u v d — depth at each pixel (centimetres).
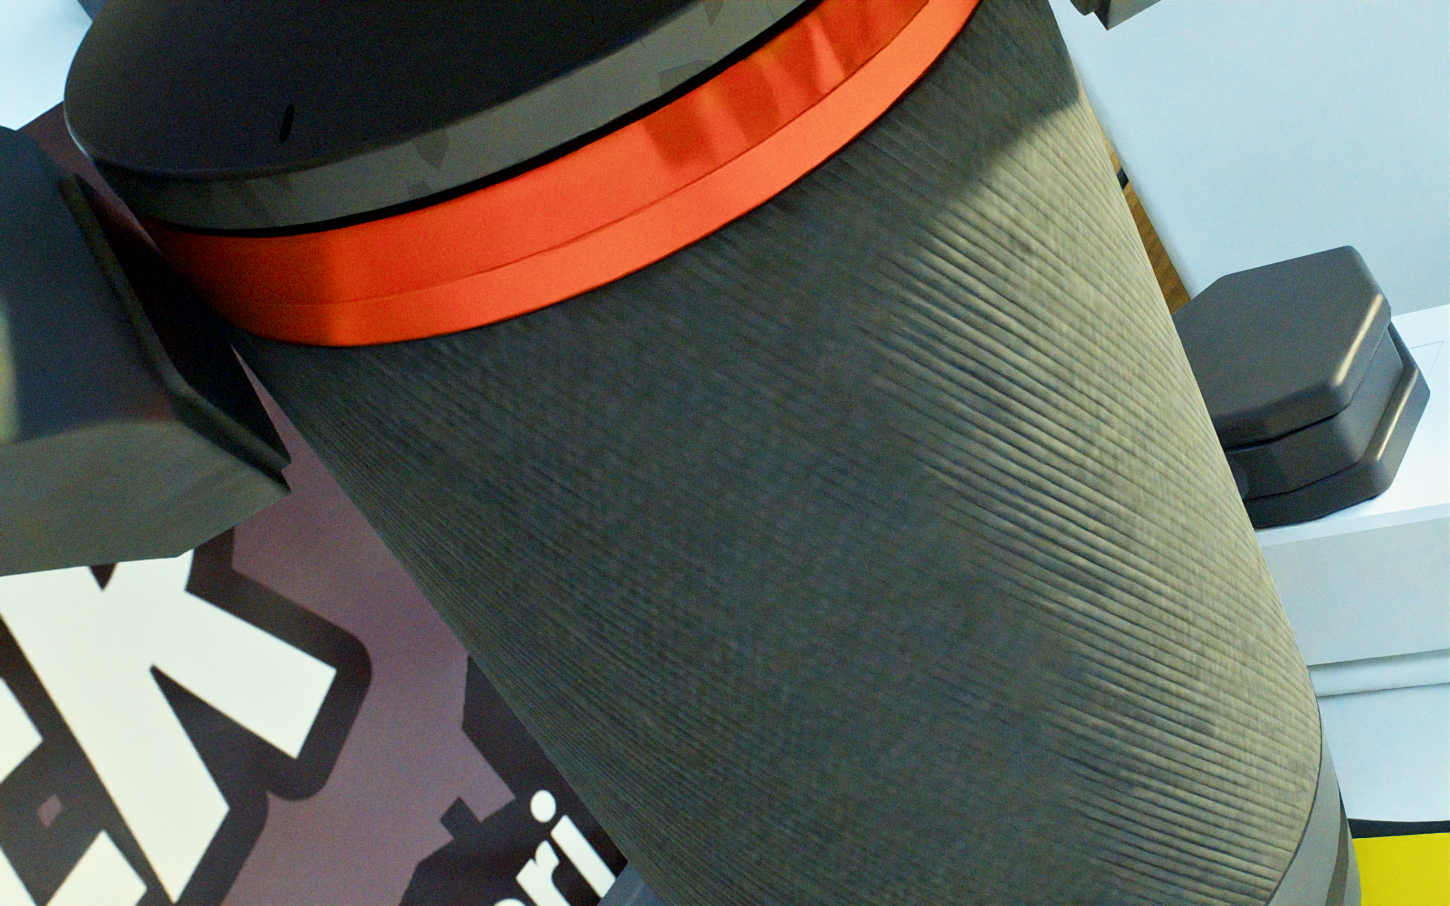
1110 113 45.7
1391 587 31.4
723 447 12.6
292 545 30.9
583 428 12.4
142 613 28.8
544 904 33.3
